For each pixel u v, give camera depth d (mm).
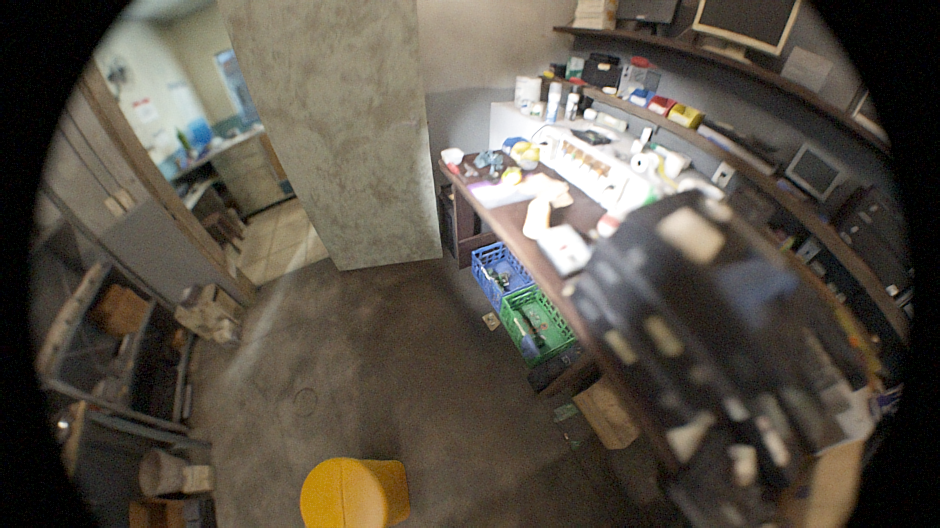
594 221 827
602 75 959
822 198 342
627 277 418
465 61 1063
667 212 388
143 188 628
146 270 874
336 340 1411
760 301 250
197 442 805
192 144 1787
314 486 622
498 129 1386
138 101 844
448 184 1653
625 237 405
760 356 211
